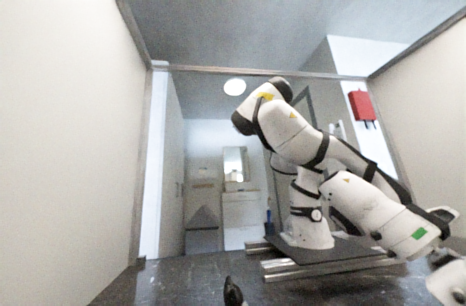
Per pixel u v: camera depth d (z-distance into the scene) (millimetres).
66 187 338
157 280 483
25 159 261
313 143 367
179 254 1836
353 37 1525
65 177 336
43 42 295
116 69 543
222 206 2454
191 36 1425
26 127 264
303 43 1559
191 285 447
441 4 1281
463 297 178
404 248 254
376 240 280
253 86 2166
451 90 706
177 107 1857
